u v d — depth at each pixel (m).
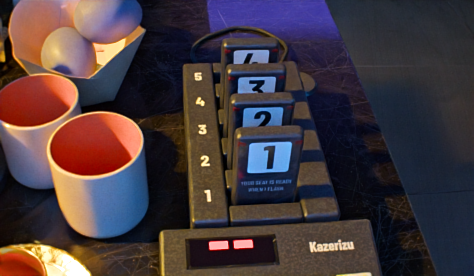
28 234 0.500
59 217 0.516
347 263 0.444
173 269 0.434
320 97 0.658
